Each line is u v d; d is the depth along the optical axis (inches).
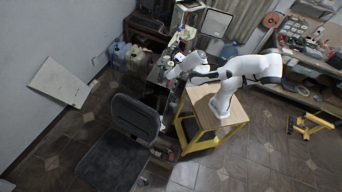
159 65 56.31
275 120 97.31
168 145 69.73
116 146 54.15
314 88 107.38
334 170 84.34
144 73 91.56
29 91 54.24
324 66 79.97
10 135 53.88
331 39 91.99
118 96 45.14
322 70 81.38
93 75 86.82
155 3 107.55
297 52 83.57
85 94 79.62
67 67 66.47
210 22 89.61
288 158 83.70
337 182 80.65
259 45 107.78
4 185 52.94
